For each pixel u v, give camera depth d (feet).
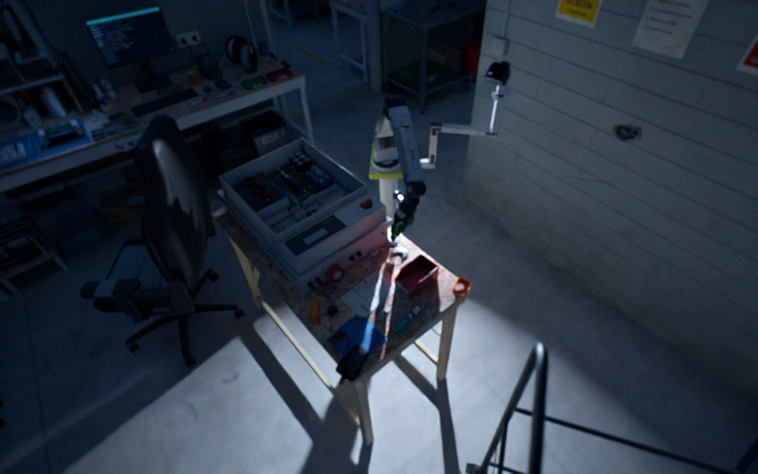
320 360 7.953
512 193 9.360
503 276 9.174
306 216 6.254
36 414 7.457
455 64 14.571
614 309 8.463
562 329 8.195
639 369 7.560
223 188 6.484
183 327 8.163
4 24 20.929
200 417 7.283
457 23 15.631
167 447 6.958
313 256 5.456
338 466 6.646
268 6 20.712
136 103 9.611
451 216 10.575
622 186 7.106
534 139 8.184
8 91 8.366
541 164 8.316
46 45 9.068
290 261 5.444
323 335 5.329
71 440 7.113
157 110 9.335
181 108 9.353
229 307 8.514
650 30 5.737
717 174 5.867
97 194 11.821
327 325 5.431
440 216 10.592
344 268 6.049
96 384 7.798
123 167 11.412
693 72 5.564
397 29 14.193
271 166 6.905
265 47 11.080
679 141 6.068
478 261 9.504
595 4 6.153
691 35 5.397
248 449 6.881
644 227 7.117
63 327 8.720
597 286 8.545
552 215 8.683
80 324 8.754
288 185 6.542
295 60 17.673
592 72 6.647
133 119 8.923
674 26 5.499
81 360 8.163
